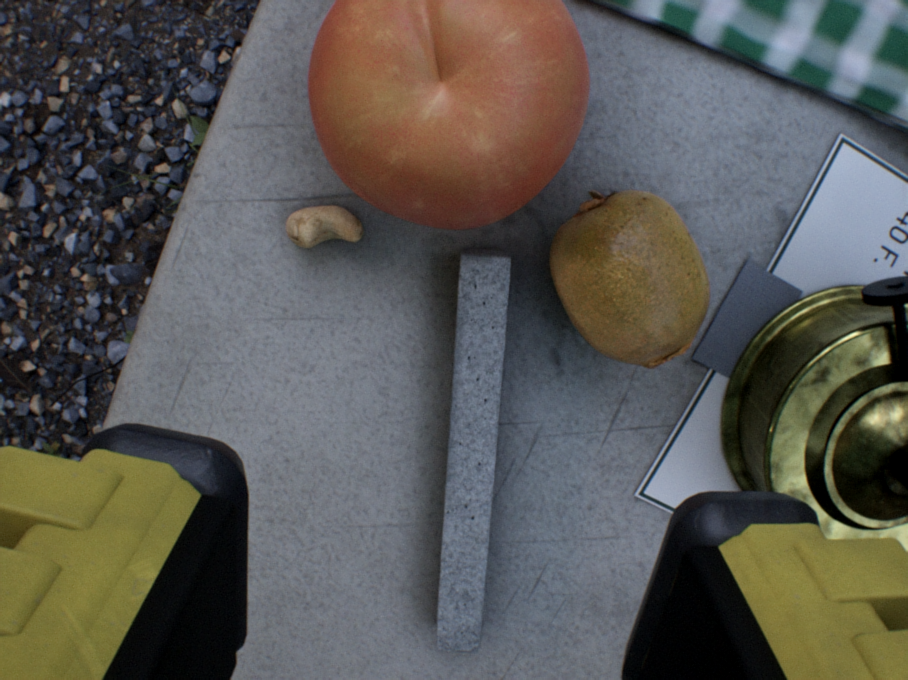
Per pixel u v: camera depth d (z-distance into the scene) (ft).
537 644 1.144
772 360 0.990
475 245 1.030
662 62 0.974
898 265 1.008
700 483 1.080
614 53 0.974
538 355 1.056
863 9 0.922
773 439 0.928
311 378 1.075
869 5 0.919
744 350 1.034
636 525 1.100
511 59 0.750
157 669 0.171
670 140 0.993
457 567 1.062
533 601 1.130
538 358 1.057
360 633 1.152
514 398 1.069
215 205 1.032
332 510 1.113
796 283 1.019
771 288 1.021
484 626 1.141
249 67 0.996
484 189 0.800
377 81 0.757
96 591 0.178
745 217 1.009
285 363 1.072
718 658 0.203
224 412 1.089
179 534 0.205
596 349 0.953
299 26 0.982
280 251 1.041
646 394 1.061
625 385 1.060
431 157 0.772
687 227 1.015
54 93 3.412
